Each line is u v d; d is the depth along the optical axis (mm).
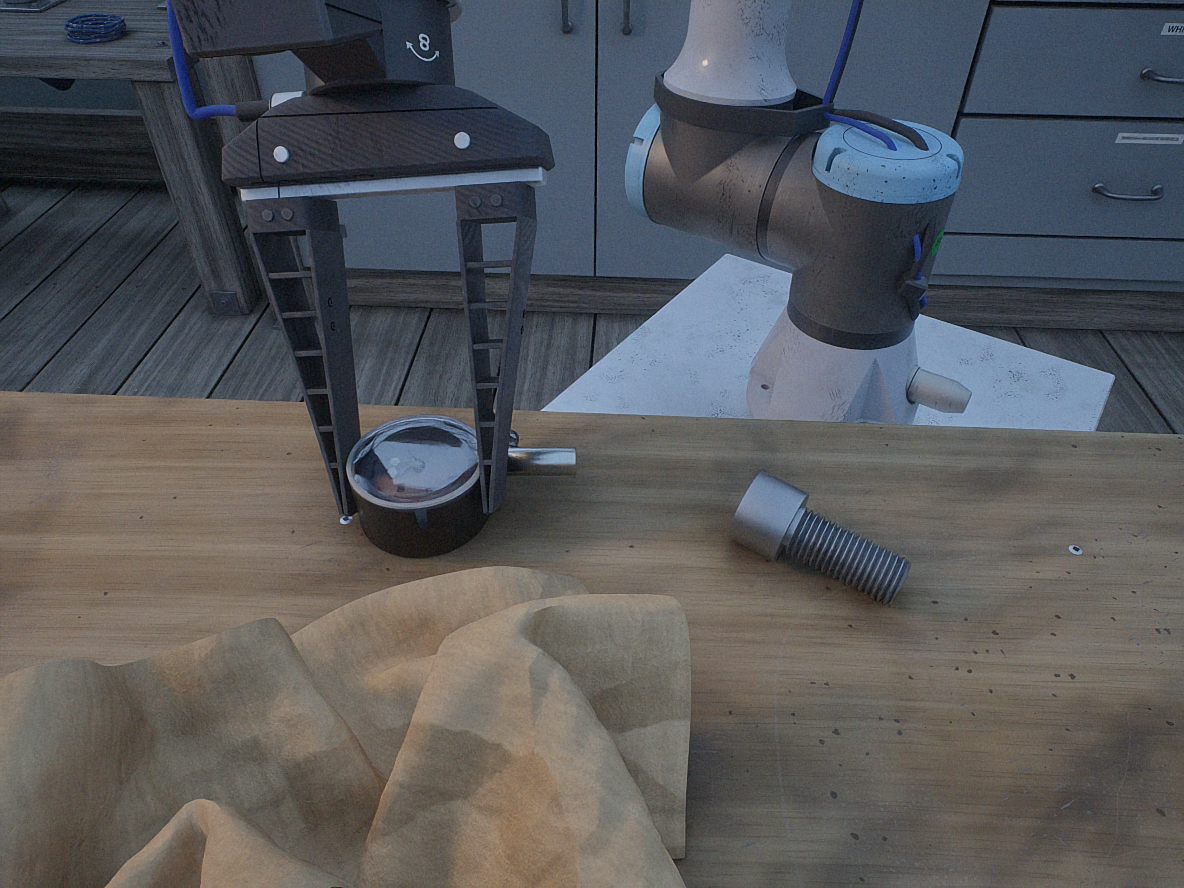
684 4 1435
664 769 252
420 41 289
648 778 251
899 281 534
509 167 304
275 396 1678
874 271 530
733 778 267
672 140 570
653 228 1709
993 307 1860
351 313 1912
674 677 255
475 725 233
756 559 336
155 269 2052
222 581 325
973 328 1887
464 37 1486
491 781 232
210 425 396
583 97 1544
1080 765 271
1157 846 252
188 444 385
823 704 287
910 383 594
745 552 339
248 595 320
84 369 1740
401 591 294
